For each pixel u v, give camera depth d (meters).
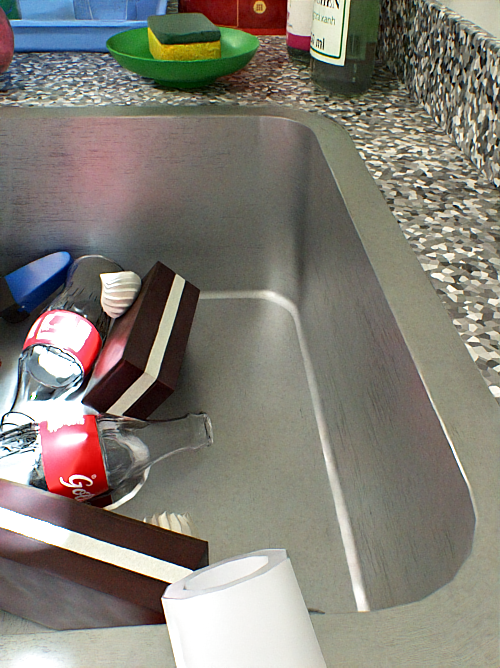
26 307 0.525
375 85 0.555
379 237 0.331
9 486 0.333
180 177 0.507
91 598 0.293
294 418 0.451
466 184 0.391
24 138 0.480
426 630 0.164
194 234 0.538
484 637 0.162
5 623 0.328
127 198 0.514
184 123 0.482
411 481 0.260
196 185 0.512
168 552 0.303
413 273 0.303
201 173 0.507
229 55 0.577
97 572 0.294
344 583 0.350
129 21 0.605
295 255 0.535
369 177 0.393
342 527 0.378
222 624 0.058
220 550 0.365
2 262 0.540
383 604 0.310
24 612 0.325
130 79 0.557
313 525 0.380
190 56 0.516
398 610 0.168
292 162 0.494
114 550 0.304
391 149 0.435
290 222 0.524
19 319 0.529
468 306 0.285
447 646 0.160
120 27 0.610
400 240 0.329
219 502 0.392
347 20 0.485
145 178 0.505
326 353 0.437
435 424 0.230
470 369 0.247
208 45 0.515
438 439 0.227
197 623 0.058
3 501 0.325
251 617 0.058
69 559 0.299
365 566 0.344
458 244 0.330
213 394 0.470
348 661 0.157
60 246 0.535
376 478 0.315
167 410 0.456
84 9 0.694
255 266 0.561
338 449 0.407
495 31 0.406
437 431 0.228
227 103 0.508
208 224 0.534
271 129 0.488
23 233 0.525
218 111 0.488
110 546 0.306
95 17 0.696
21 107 0.487
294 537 0.373
